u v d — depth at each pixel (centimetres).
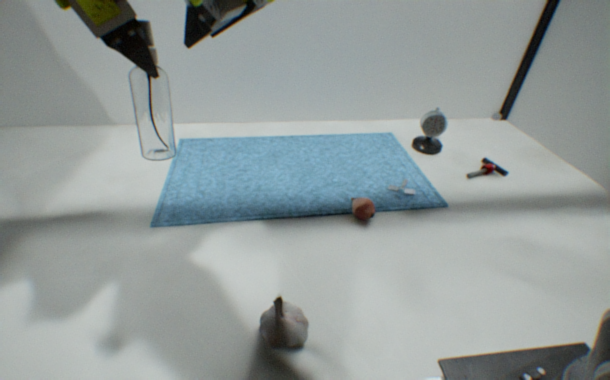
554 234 58.3
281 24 76.4
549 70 83.1
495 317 44.3
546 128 84.8
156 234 54.3
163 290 45.6
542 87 85.4
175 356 38.4
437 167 75.1
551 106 83.0
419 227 58.3
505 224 59.9
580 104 75.5
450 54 85.9
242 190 64.3
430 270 50.4
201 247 52.3
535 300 46.8
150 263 49.3
